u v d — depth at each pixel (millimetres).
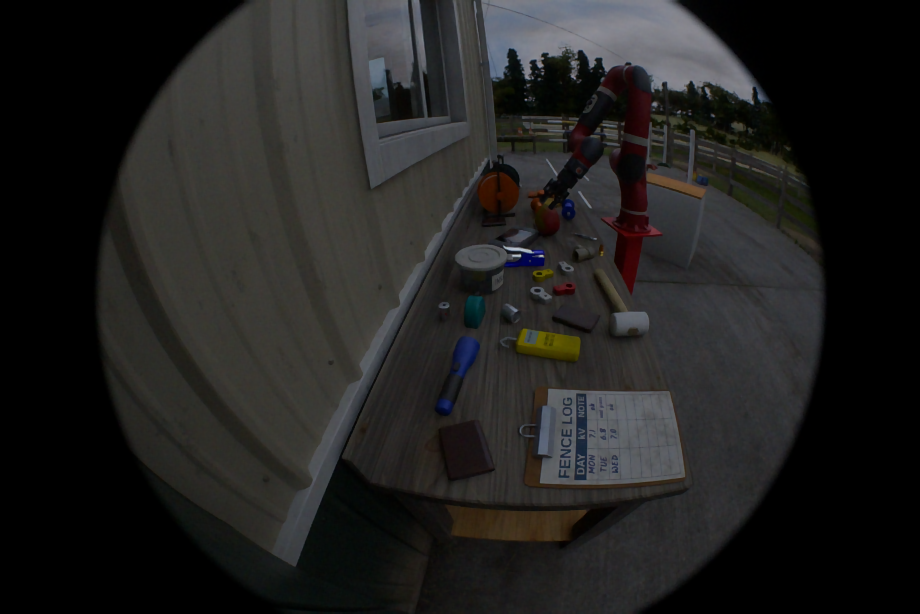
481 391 623
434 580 793
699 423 1183
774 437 860
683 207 2272
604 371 620
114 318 112
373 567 495
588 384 598
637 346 666
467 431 525
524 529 811
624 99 33631
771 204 3537
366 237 582
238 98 218
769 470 720
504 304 874
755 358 1397
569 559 806
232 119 219
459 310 871
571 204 1469
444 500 435
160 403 154
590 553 805
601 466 430
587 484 407
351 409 481
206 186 211
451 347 746
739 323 1731
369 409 484
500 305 872
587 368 636
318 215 422
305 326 402
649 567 648
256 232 295
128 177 104
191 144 176
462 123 1428
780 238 3093
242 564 71
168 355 174
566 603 624
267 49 216
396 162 645
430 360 715
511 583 757
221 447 221
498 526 836
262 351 311
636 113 829
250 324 294
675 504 864
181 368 186
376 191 611
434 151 939
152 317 154
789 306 1707
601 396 560
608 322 756
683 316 1940
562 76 37446
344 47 382
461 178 1524
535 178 5901
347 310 520
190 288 206
